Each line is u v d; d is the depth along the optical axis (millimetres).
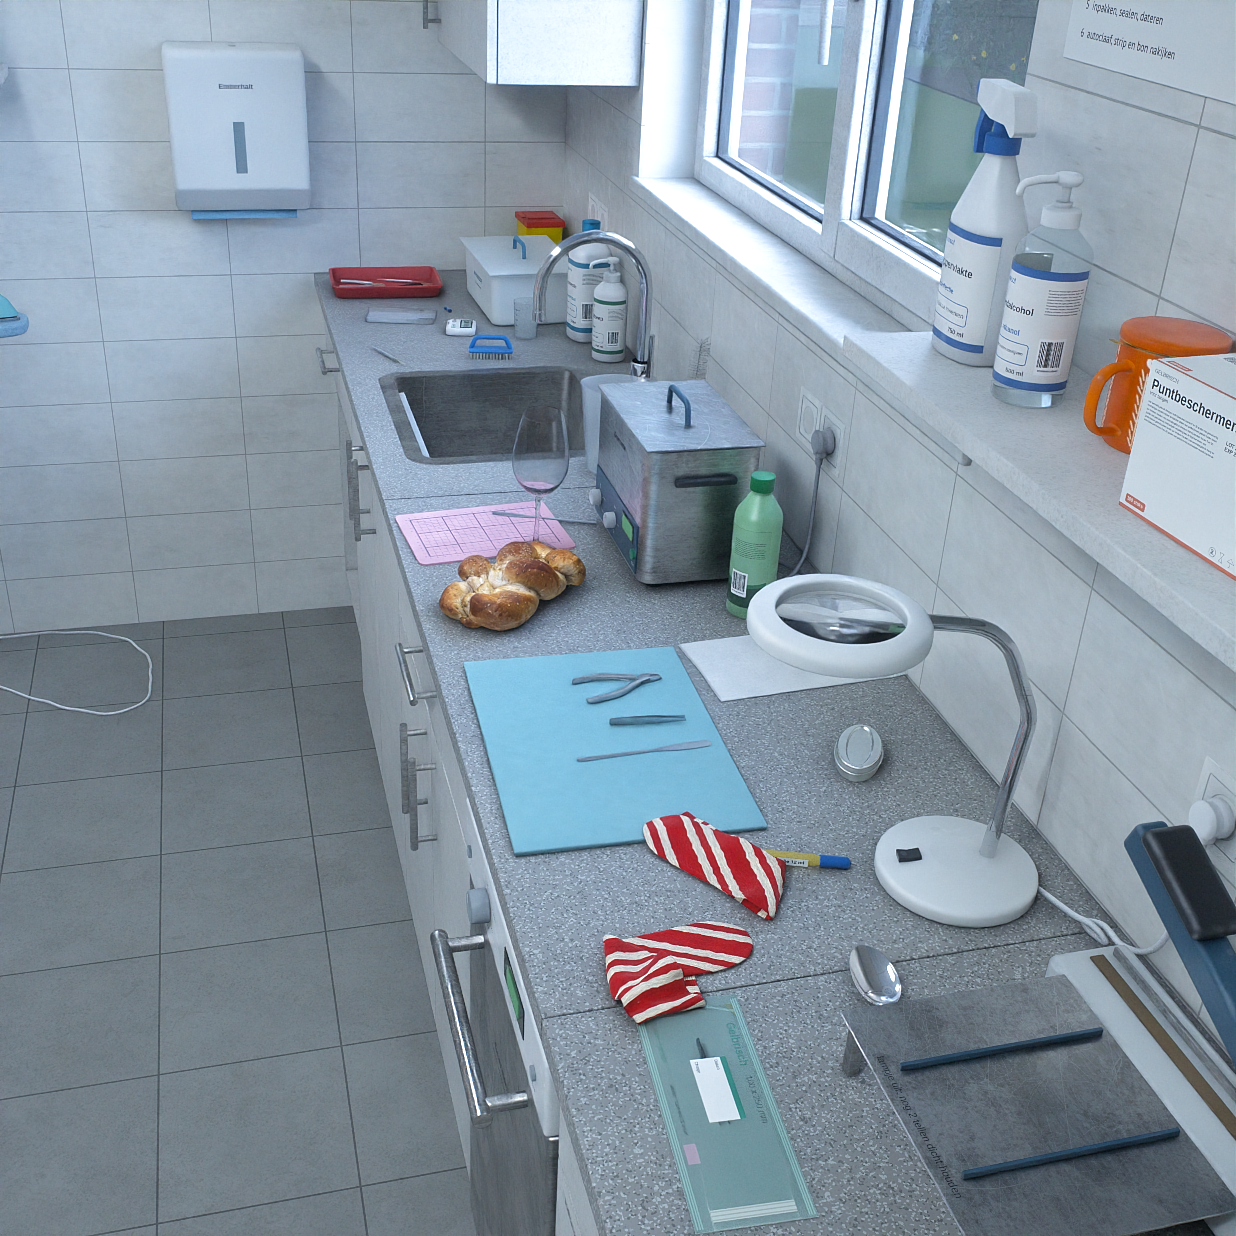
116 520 3566
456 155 3365
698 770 1656
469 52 2867
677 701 1786
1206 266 1249
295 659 3591
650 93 2789
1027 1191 1085
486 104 3328
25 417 3388
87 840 2922
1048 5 1446
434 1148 2286
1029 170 1504
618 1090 1235
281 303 3420
